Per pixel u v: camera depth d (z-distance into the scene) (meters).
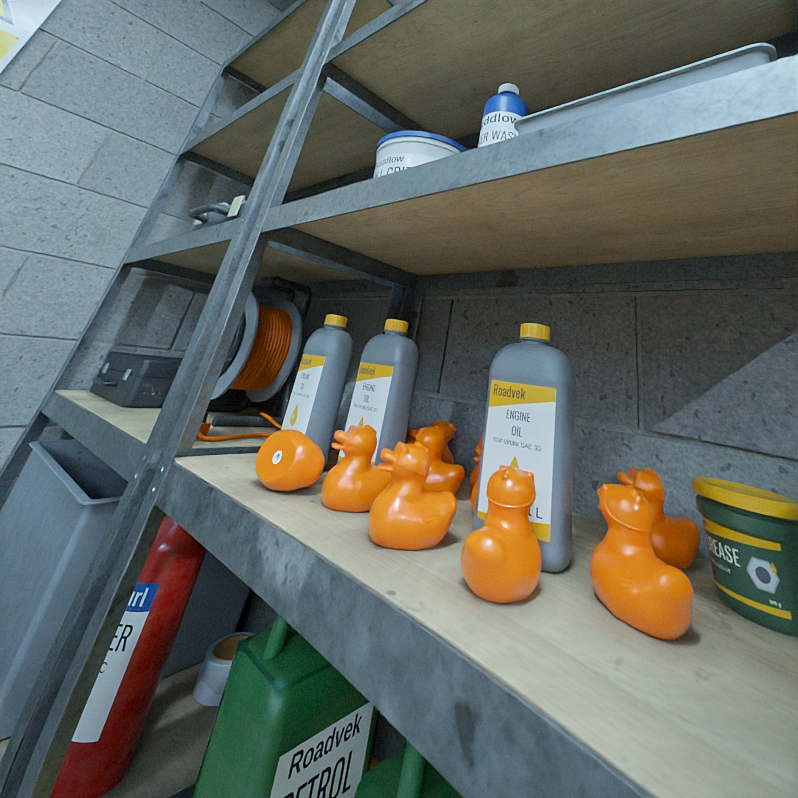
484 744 0.262
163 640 0.718
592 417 0.726
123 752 0.674
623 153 0.446
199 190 1.646
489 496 0.410
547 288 0.887
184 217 1.591
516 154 0.452
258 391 1.115
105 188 1.428
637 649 0.327
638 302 0.766
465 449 0.850
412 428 0.952
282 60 1.684
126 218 1.457
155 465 0.684
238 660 0.568
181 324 1.532
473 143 1.205
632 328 0.747
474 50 0.915
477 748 0.264
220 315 0.739
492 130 0.698
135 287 1.444
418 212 0.687
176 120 1.625
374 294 1.235
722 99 0.333
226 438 0.814
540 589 0.391
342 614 0.354
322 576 0.381
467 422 0.873
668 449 0.641
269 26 1.506
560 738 0.242
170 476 0.618
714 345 0.659
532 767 0.245
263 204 0.829
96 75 1.464
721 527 0.441
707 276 0.686
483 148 0.489
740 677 0.321
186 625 0.891
